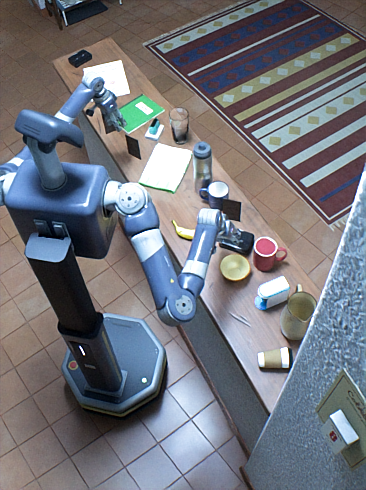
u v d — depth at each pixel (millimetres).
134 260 3018
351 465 870
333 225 2774
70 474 2291
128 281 2935
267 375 1468
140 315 2770
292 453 1257
